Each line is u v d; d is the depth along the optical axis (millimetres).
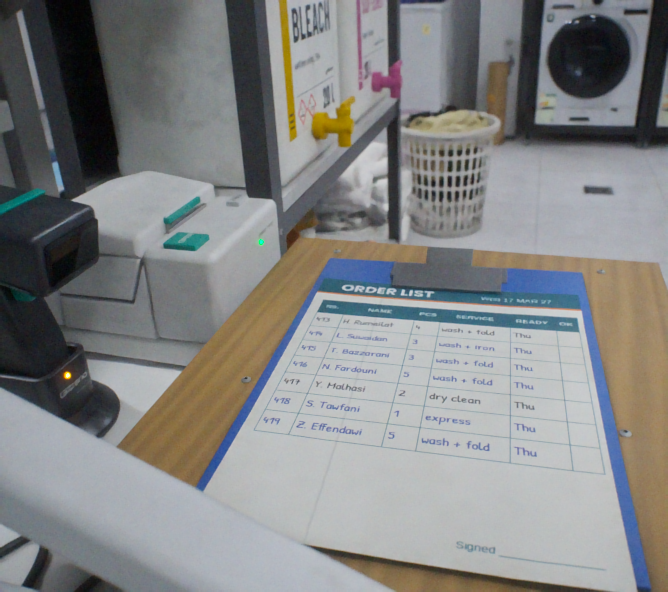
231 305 566
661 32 3873
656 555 305
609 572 292
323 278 581
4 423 210
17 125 691
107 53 800
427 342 476
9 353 480
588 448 368
